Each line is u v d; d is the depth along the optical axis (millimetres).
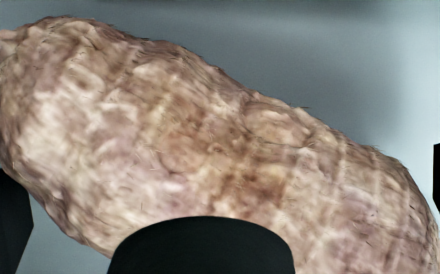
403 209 114
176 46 117
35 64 104
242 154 107
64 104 103
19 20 128
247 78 134
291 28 130
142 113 104
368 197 110
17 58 106
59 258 150
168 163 105
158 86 106
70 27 107
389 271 108
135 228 106
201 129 107
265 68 133
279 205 105
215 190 105
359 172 113
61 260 151
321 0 128
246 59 132
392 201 113
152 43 115
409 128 139
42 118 102
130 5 127
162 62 109
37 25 107
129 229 106
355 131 139
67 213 107
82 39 105
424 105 137
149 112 104
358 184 111
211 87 114
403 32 131
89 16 128
